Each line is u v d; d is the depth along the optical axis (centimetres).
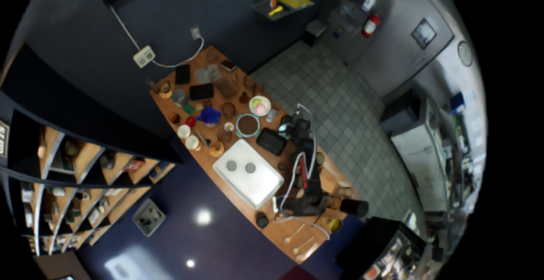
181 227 152.3
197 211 159.1
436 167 86.6
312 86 205.2
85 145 56.4
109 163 77.5
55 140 28.4
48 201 40.4
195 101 99.7
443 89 67.7
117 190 101.5
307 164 50.2
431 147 93.5
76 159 53.7
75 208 68.3
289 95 200.6
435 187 88.7
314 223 74.9
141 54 72.1
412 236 51.7
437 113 92.0
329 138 182.7
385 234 91.3
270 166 85.1
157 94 102.2
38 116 17.1
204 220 155.9
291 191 82.7
